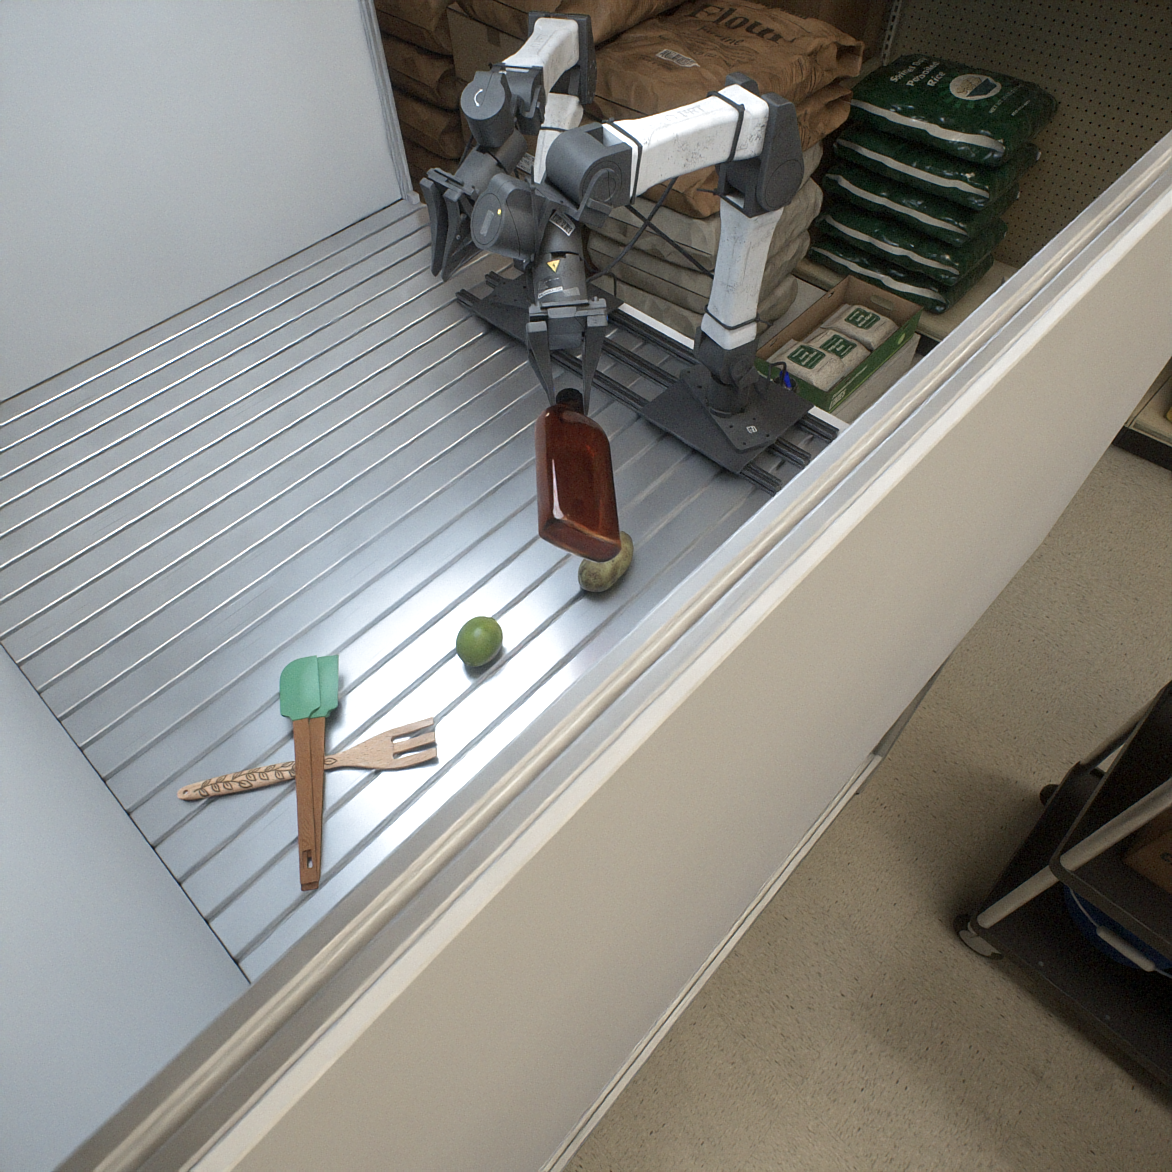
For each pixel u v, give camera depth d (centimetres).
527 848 19.8
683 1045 157.9
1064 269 32.7
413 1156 29.1
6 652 109.1
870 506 25.8
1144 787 133.8
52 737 91.8
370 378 140.6
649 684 22.3
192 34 129.8
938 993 162.0
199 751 100.0
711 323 114.2
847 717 55.9
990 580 82.9
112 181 132.7
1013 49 240.5
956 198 233.8
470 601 111.8
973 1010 160.2
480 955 21.2
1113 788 133.8
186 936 75.7
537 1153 64.3
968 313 261.7
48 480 128.1
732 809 40.2
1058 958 151.4
